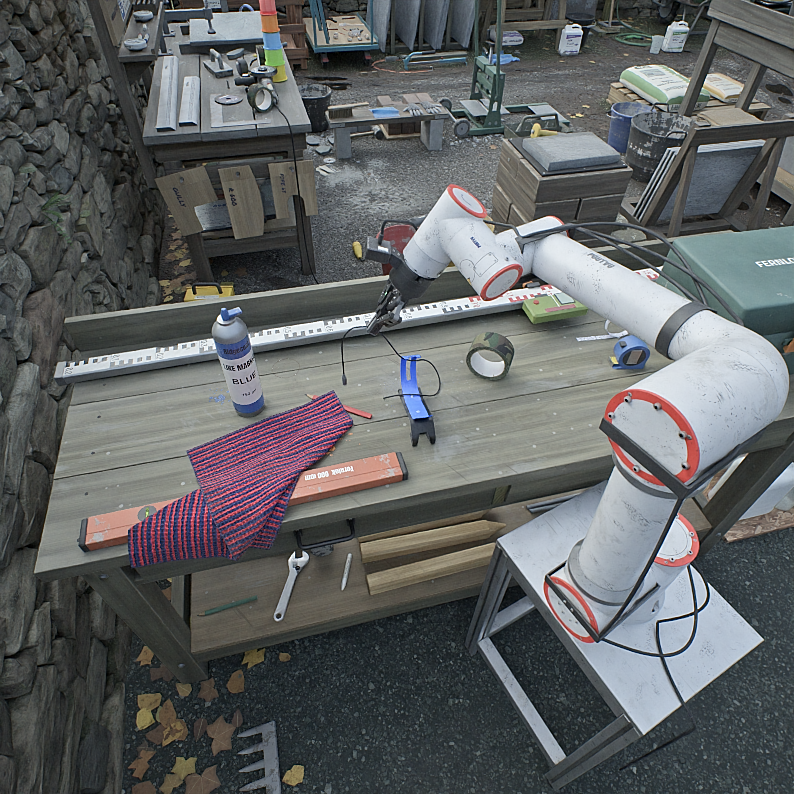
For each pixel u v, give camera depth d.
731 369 0.588
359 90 4.906
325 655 1.606
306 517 1.013
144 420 1.168
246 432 1.146
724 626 1.024
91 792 1.282
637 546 0.727
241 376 1.084
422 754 1.440
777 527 1.896
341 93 4.847
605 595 0.817
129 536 0.952
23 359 1.419
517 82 5.108
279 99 2.511
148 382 1.246
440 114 3.873
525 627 1.669
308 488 1.025
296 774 1.402
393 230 2.839
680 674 0.965
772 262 1.193
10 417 1.311
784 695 1.548
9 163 1.579
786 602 1.733
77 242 1.924
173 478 1.067
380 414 1.188
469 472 1.086
